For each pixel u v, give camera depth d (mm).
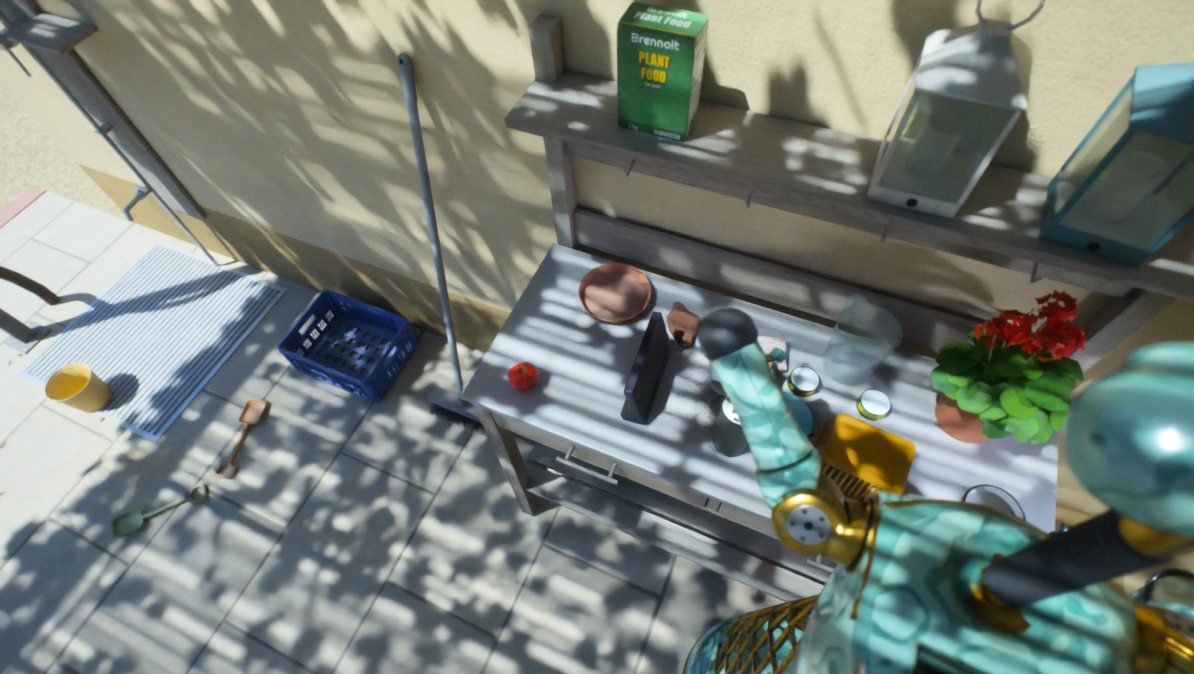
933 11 828
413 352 2388
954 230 884
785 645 1614
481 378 1328
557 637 1822
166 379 2399
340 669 1810
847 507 723
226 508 2101
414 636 1847
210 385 2377
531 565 1941
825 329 1344
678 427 1238
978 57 738
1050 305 956
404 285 2208
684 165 995
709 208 1287
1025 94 735
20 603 1967
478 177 1530
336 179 1822
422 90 1365
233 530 2058
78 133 2344
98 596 1965
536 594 1891
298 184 1943
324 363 2386
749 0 917
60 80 2008
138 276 2704
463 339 2374
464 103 1342
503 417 1348
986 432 1053
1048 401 990
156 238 2833
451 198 1652
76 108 2177
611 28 1049
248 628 1886
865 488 1149
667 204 1329
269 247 2452
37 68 2057
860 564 667
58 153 3223
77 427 2311
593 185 1379
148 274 2712
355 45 1340
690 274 1432
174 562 2011
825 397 1255
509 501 2056
